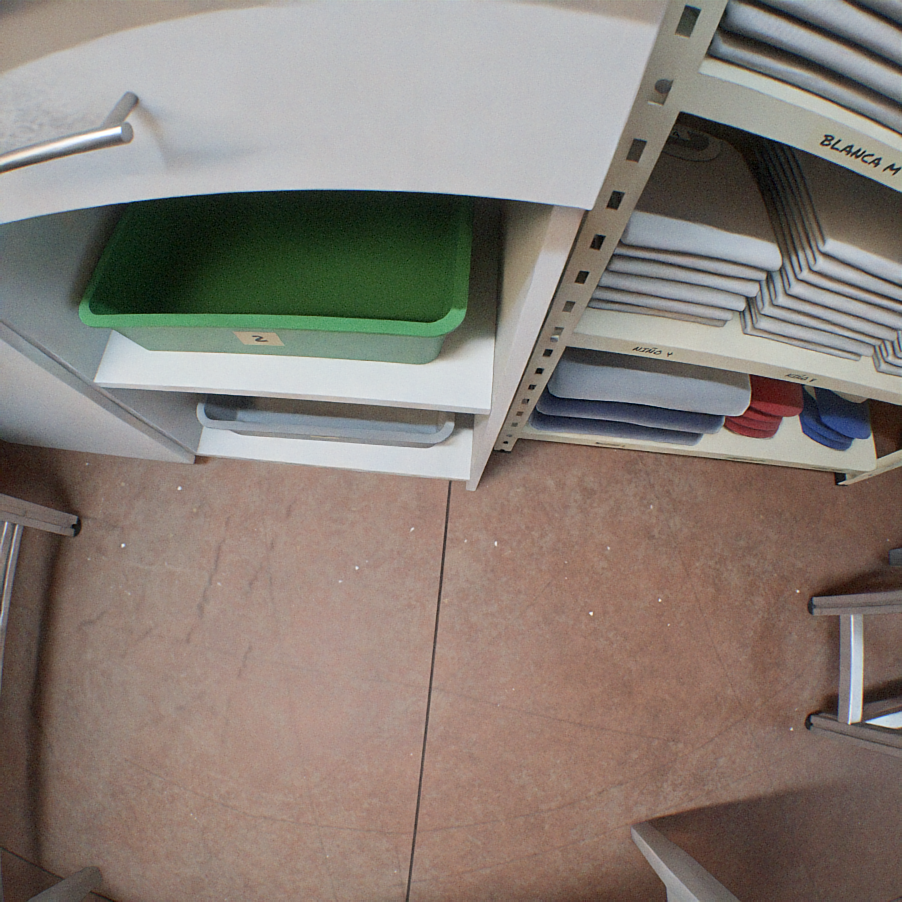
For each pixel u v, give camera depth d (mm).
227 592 872
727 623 844
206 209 623
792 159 388
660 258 417
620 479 934
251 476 940
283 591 874
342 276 579
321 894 695
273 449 863
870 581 854
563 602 866
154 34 128
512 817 746
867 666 796
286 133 183
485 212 616
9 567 689
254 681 823
